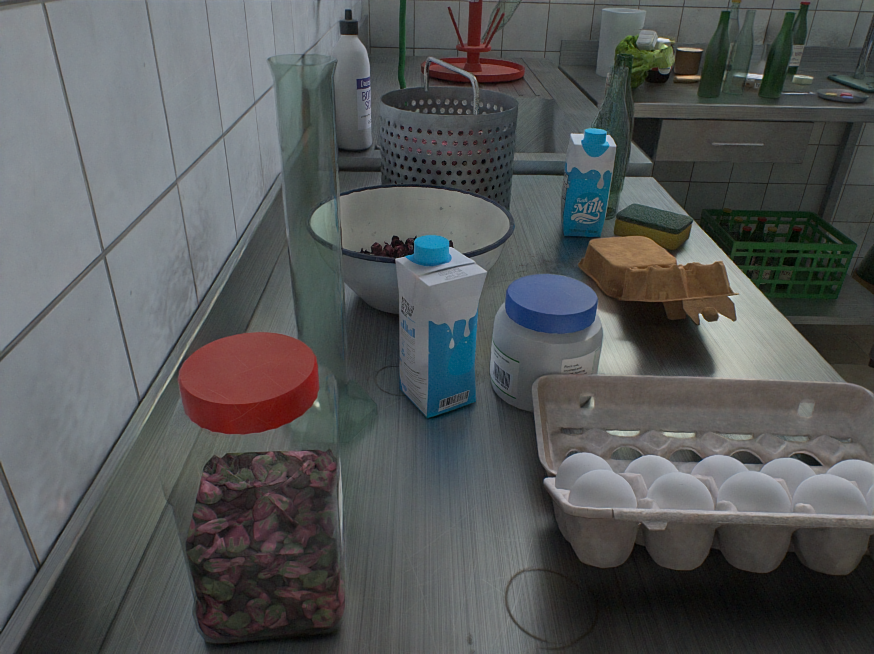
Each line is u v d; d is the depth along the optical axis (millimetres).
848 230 2672
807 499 423
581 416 584
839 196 2601
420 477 538
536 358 583
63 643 360
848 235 2683
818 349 2388
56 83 379
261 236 795
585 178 931
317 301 791
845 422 585
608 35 2072
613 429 574
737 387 589
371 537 484
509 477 541
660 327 758
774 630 426
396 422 598
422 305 550
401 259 574
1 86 330
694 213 2625
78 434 409
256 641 411
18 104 344
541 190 1160
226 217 714
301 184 1056
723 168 2537
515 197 1125
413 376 592
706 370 684
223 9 693
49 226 374
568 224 971
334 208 820
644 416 584
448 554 472
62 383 390
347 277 716
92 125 421
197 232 622
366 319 757
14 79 340
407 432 587
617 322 765
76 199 403
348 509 507
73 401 402
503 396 624
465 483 534
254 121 828
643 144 1994
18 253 345
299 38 1121
